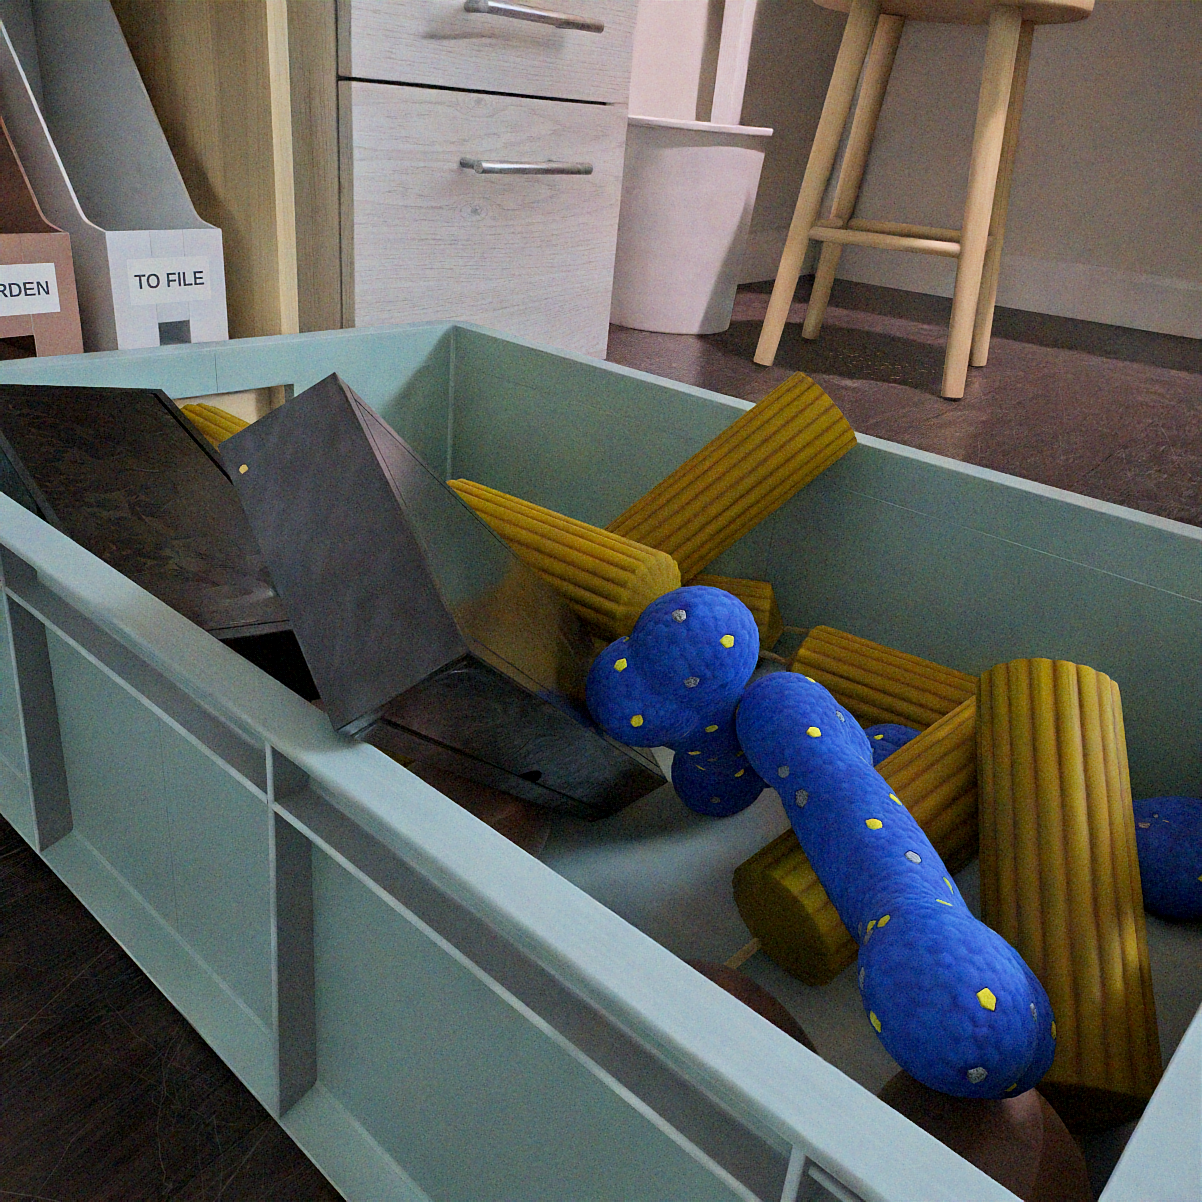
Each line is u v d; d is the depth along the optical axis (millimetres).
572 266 1188
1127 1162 174
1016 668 379
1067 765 355
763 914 370
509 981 229
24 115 805
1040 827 348
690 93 1763
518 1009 224
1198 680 476
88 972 377
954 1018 241
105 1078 339
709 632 328
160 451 506
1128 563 483
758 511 537
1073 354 1666
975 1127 268
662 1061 213
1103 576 491
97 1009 363
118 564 413
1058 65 1923
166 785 354
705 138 1424
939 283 2142
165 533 443
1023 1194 257
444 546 285
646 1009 193
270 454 276
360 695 248
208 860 346
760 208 2061
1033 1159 263
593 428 682
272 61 819
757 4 1835
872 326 1752
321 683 252
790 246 1333
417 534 262
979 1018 240
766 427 528
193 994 363
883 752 462
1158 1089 188
